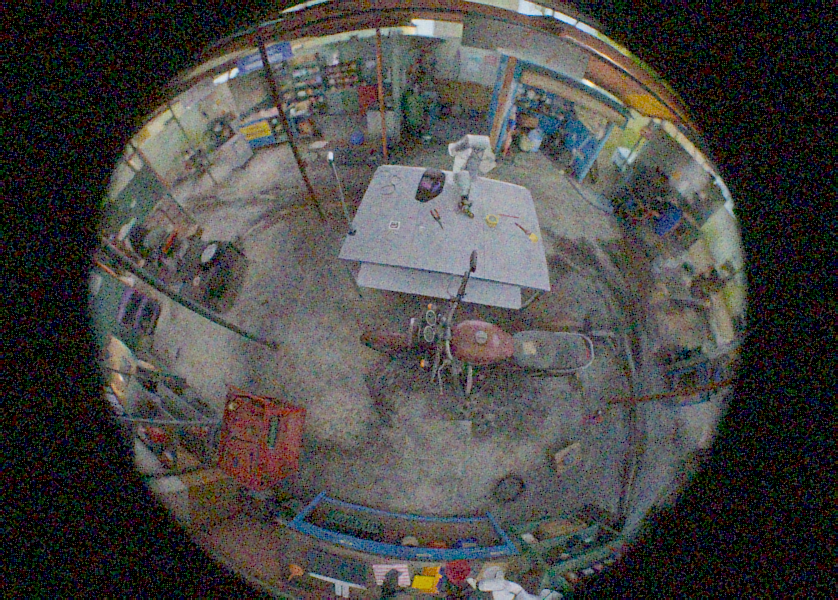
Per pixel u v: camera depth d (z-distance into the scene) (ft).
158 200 11.516
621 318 7.687
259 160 12.296
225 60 4.446
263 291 7.780
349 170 10.989
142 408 2.587
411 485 5.268
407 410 6.287
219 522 2.436
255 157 12.607
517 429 6.008
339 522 3.772
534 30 1.951
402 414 6.231
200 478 2.688
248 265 8.291
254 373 6.433
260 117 10.458
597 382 6.546
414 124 11.102
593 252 9.187
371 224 5.936
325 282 8.005
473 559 2.465
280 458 4.169
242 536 2.451
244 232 9.135
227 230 9.235
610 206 11.142
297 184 10.584
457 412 6.283
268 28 1.960
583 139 10.440
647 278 8.787
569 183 11.683
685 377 5.486
